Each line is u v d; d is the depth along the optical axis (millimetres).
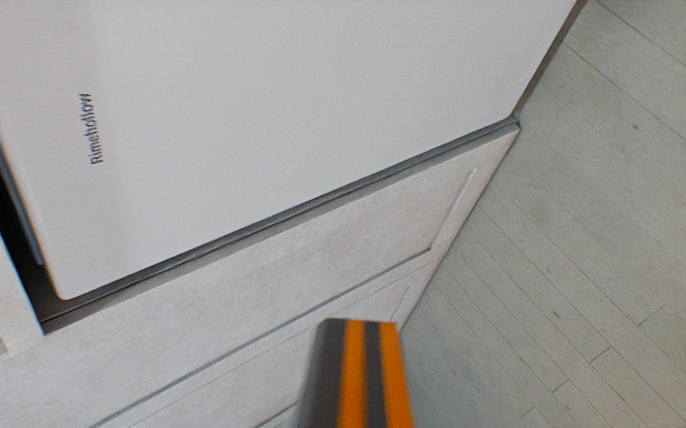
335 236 1037
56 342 763
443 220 1307
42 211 602
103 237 685
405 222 1183
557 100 1068
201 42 556
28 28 457
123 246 719
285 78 660
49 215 611
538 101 1102
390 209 1090
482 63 897
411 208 1146
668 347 1077
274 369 1395
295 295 1132
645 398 1162
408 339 1814
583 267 1159
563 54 1027
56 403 900
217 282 892
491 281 1394
